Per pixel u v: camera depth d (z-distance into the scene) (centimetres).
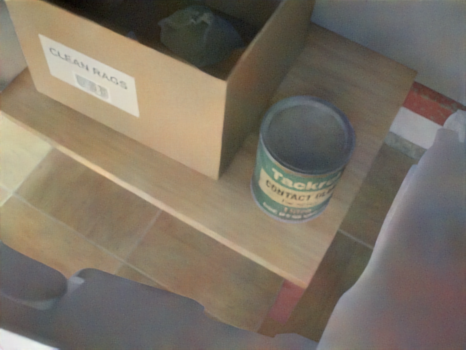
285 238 68.5
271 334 84.4
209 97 57.9
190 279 88.0
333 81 82.0
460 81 88.0
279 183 62.4
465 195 8.3
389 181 100.1
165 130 68.0
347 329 6.7
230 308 86.1
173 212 70.0
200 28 79.5
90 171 96.6
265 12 82.6
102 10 82.7
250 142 75.3
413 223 7.9
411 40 87.0
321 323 85.9
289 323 85.5
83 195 94.1
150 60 57.8
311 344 8.6
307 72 82.5
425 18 82.4
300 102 63.7
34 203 92.6
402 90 82.2
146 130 70.4
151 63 58.1
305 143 61.2
